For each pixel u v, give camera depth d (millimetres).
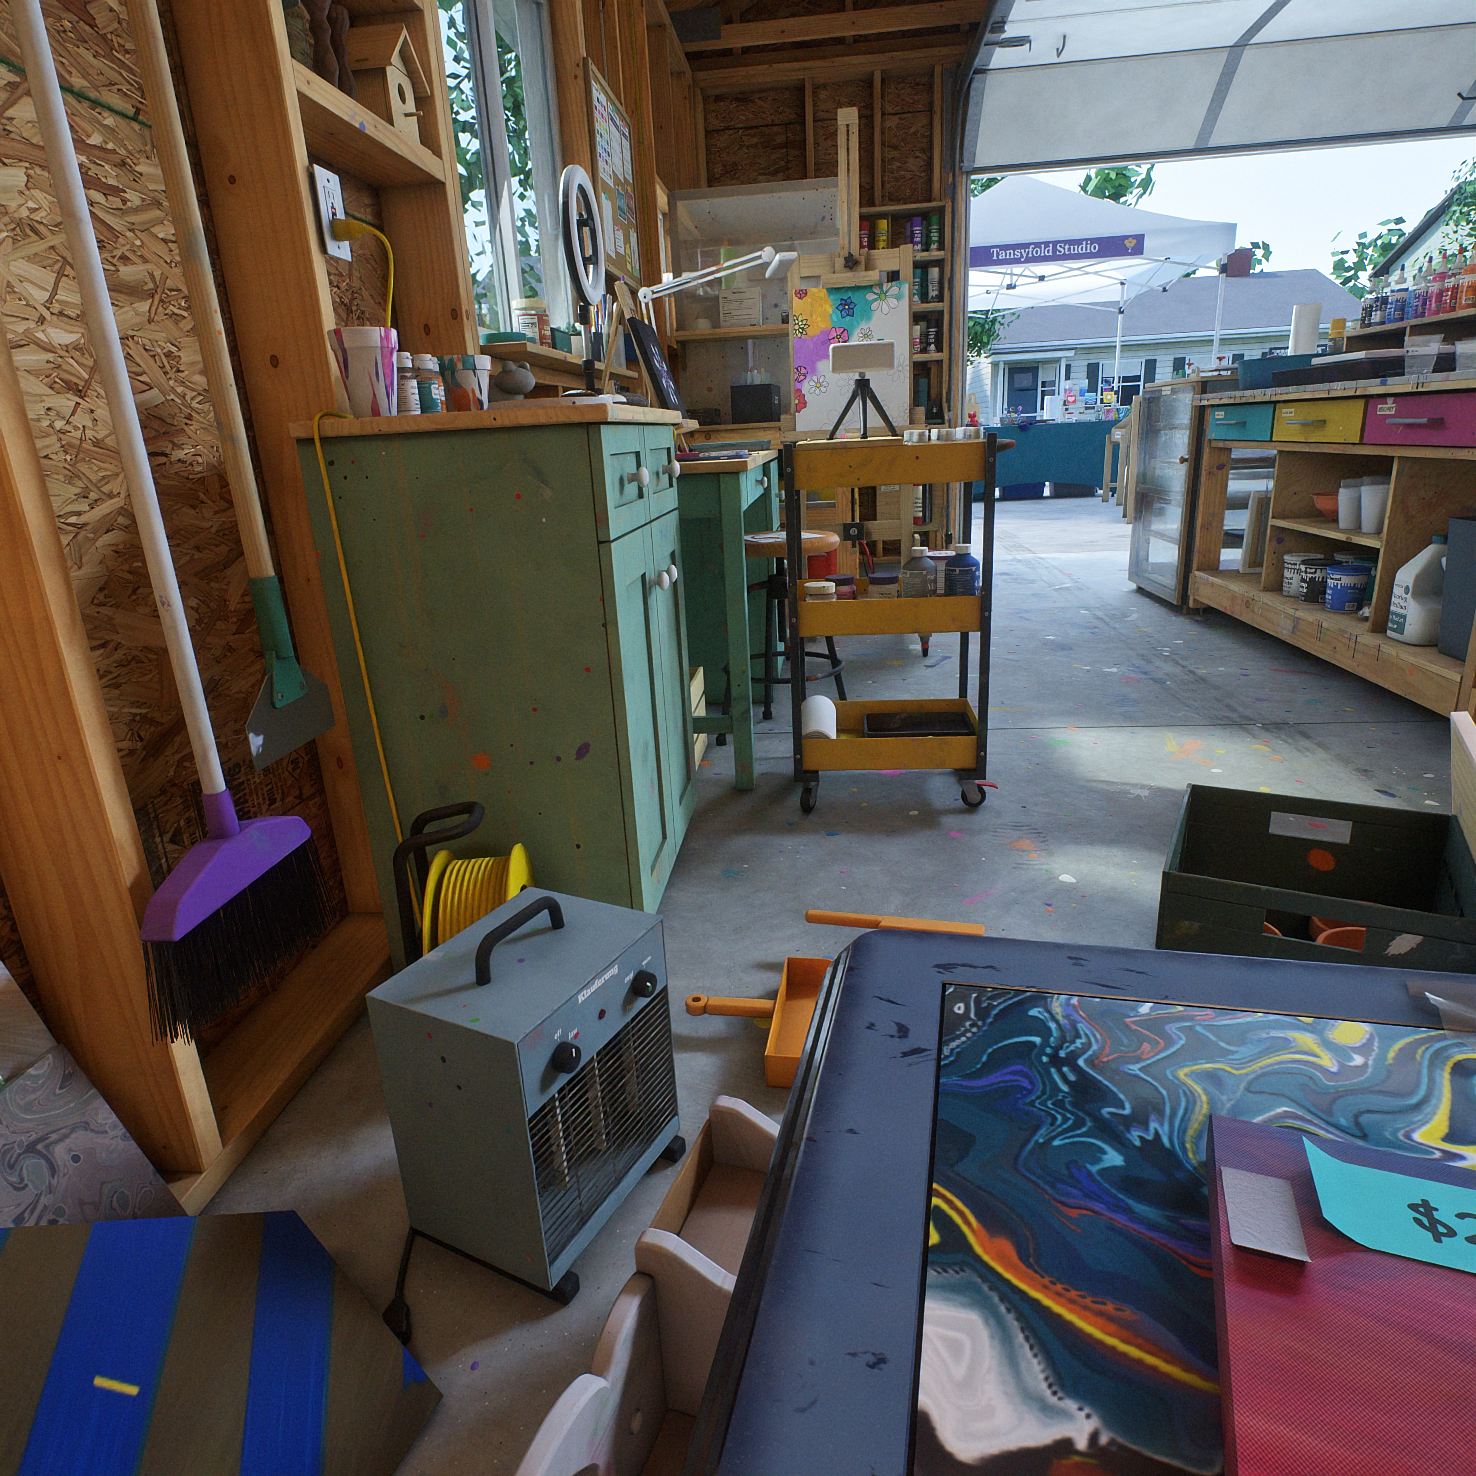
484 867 1275
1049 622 3894
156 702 1210
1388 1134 332
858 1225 306
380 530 1304
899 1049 391
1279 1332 236
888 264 3339
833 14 4703
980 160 5028
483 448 1254
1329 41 4419
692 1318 764
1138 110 4751
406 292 1878
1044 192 8144
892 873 1791
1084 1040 391
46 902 983
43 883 976
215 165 1311
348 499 1295
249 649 1403
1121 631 3664
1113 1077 368
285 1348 771
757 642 2905
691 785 1934
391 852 1461
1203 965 438
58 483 1063
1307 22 4231
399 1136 965
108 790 946
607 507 1263
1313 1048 378
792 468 1852
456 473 1268
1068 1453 236
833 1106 360
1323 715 2554
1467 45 4421
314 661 1528
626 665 1356
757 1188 891
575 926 1028
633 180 3467
